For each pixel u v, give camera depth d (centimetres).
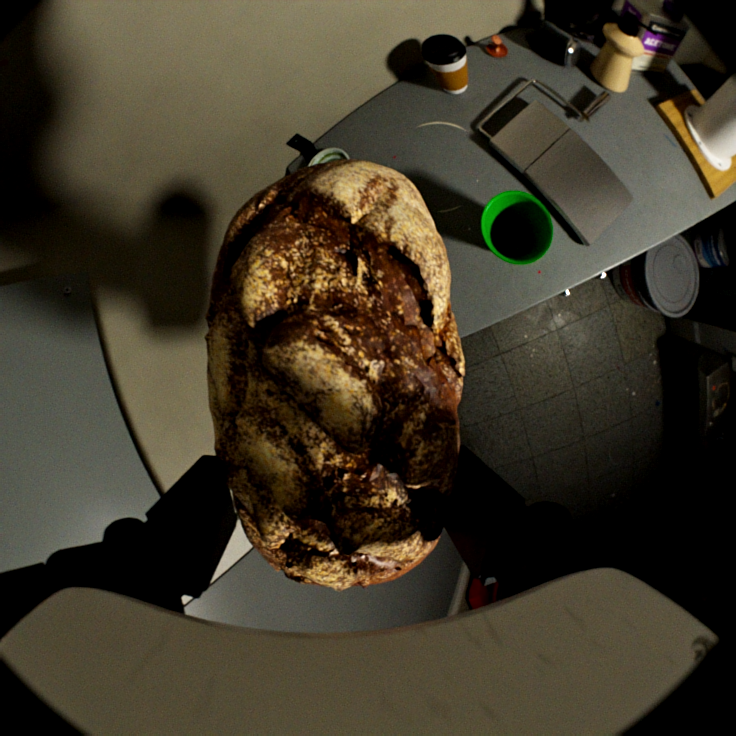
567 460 106.0
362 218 6.5
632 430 84.8
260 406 6.8
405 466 6.0
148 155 26.9
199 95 22.4
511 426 119.5
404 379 6.5
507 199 24.7
